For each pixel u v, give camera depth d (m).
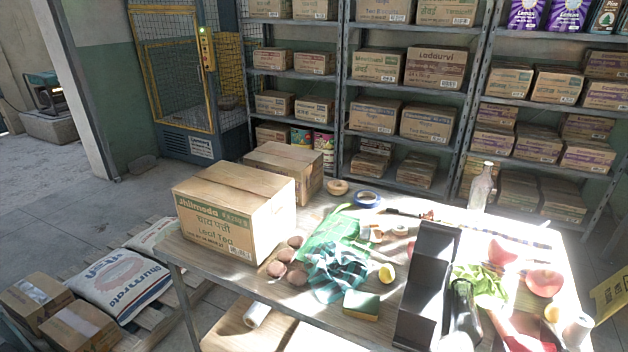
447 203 2.778
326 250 1.044
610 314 1.636
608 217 2.623
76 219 2.475
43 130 3.721
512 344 0.713
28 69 3.980
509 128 2.476
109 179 3.011
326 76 2.689
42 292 1.516
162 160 3.426
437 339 0.764
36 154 3.502
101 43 2.690
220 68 3.585
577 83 1.982
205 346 1.356
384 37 2.807
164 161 3.405
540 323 0.798
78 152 3.568
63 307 1.537
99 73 2.729
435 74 2.322
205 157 3.170
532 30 1.983
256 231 0.929
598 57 2.058
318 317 0.834
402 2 2.204
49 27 2.402
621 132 2.365
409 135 2.612
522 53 2.422
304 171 1.231
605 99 1.946
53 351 1.419
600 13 1.809
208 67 2.585
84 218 2.489
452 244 0.780
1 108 3.838
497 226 1.192
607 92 1.927
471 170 2.752
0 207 2.593
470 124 2.322
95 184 2.954
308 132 3.022
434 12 2.155
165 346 1.575
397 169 2.796
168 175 3.134
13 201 2.676
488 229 1.153
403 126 2.602
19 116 3.843
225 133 3.242
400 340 0.758
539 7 1.917
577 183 2.642
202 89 3.835
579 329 0.744
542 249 1.076
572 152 2.146
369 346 0.784
